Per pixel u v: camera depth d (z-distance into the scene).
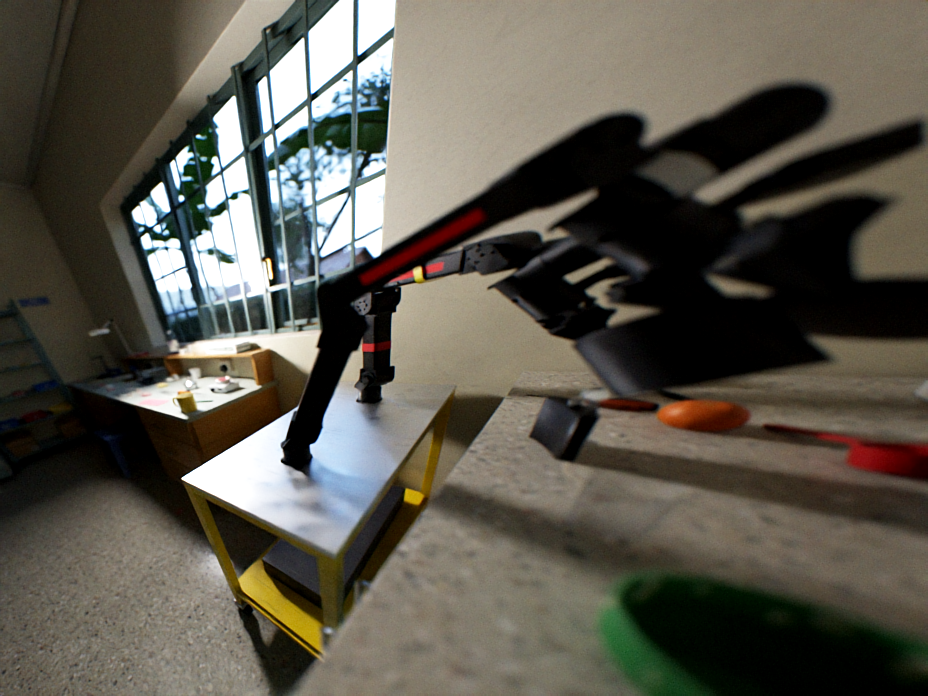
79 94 1.329
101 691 0.822
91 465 2.323
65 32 1.165
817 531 0.248
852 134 0.373
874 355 0.432
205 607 1.001
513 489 0.358
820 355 0.211
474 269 0.461
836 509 0.263
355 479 0.509
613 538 0.276
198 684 0.794
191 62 0.905
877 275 0.404
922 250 0.379
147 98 1.085
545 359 0.688
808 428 0.361
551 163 0.252
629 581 0.184
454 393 0.840
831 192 0.398
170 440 1.385
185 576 1.139
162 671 0.840
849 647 0.152
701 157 0.224
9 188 2.172
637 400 0.457
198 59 0.886
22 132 1.691
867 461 0.286
